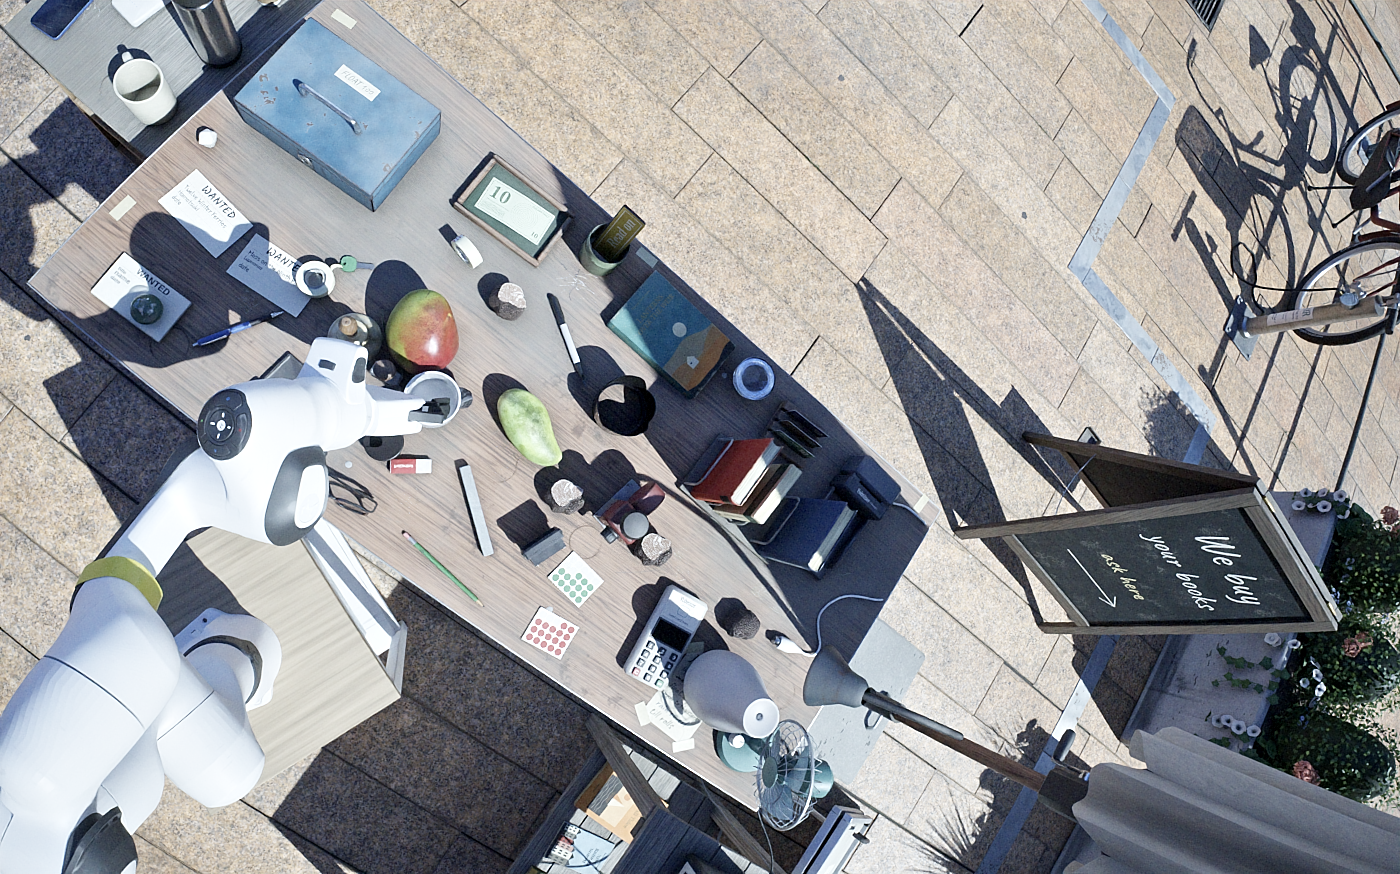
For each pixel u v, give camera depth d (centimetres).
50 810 49.5
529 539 121.3
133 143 113.2
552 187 127.1
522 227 123.8
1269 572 176.3
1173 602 205.2
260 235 109.6
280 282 110.2
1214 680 245.8
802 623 138.3
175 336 104.2
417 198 118.7
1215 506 171.9
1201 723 241.9
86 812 53.4
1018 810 244.9
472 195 121.4
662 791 183.5
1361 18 355.4
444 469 117.3
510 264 123.5
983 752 156.7
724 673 119.0
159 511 71.0
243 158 109.3
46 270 97.8
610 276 129.7
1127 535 197.8
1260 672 236.4
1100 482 235.8
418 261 118.1
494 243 122.8
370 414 86.8
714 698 116.7
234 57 118.3
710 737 130.0
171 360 103.8
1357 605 239.6
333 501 110.9
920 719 94.4
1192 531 182.8
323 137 105.8
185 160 106.1
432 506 116.2
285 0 123.6
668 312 130.6
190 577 114.2
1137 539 196.6
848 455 144.7
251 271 108.7
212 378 105.8
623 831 177.5
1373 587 227.3
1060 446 237.8
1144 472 206.5
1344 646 221.8
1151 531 191.5
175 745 80.0
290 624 119.3
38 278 97.3
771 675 135.2
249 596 117.3
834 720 214.6
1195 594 197.7
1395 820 83.6
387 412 88.4
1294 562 168.4
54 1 107.7
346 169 106.8
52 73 108.4
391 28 118.9
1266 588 180.4
